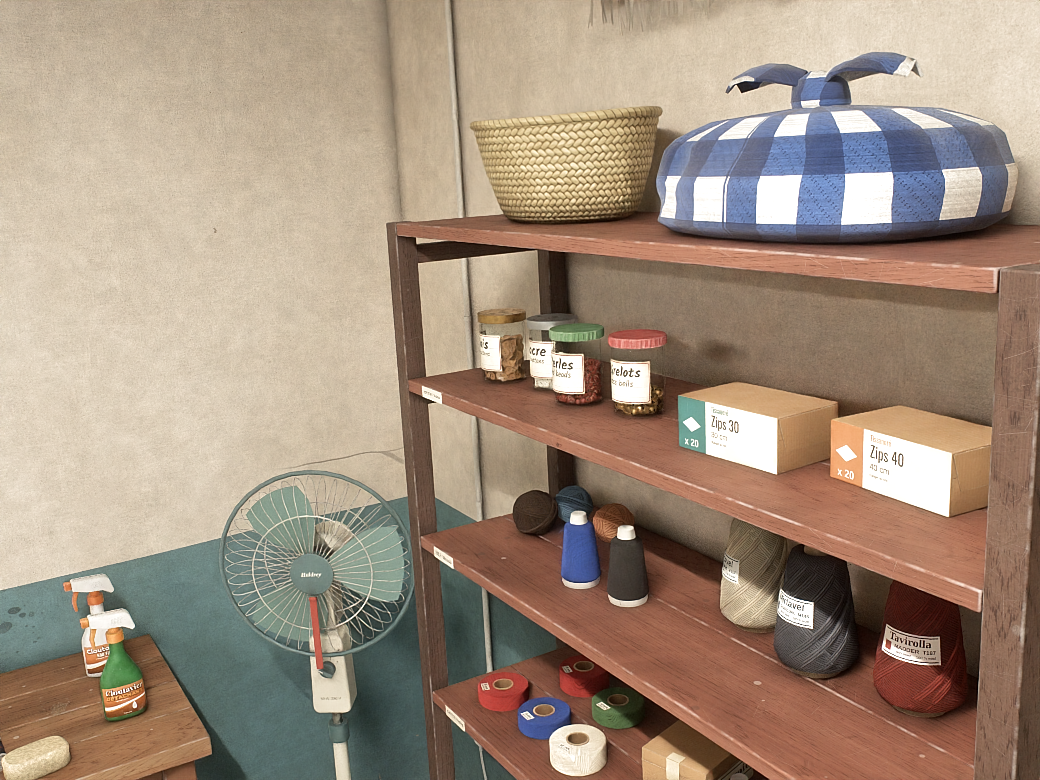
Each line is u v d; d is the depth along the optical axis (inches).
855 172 40.58
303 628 85.63
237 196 94.57
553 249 54.62
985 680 35.59
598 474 80.18
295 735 106.75
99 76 87.04
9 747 78.70
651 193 69.30
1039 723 35.49
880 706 50.31
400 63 98.21
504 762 69.83
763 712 50.28
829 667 52.14
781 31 57.33
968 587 35.64
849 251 39.50
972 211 40.82
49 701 85.21
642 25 65.48
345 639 86.47
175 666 98.90
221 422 97.27
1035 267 32.39
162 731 79.73
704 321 66.72
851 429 46.08
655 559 69.55
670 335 69.93
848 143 40.82
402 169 101.50
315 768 108.60
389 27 99.02
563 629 60.17
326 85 97.17
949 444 42.45
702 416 51.96
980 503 42.65
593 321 77.52
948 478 41.65
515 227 61.19
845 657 52.33
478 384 70.73
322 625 85.79
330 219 99.51
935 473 42.20
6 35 83.03
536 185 60.88
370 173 100.86
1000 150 41.86
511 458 91.82
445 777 81.04
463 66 88.08
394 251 71.89
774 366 61.91
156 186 90.85
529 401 65.17
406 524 109.45
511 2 80.16
